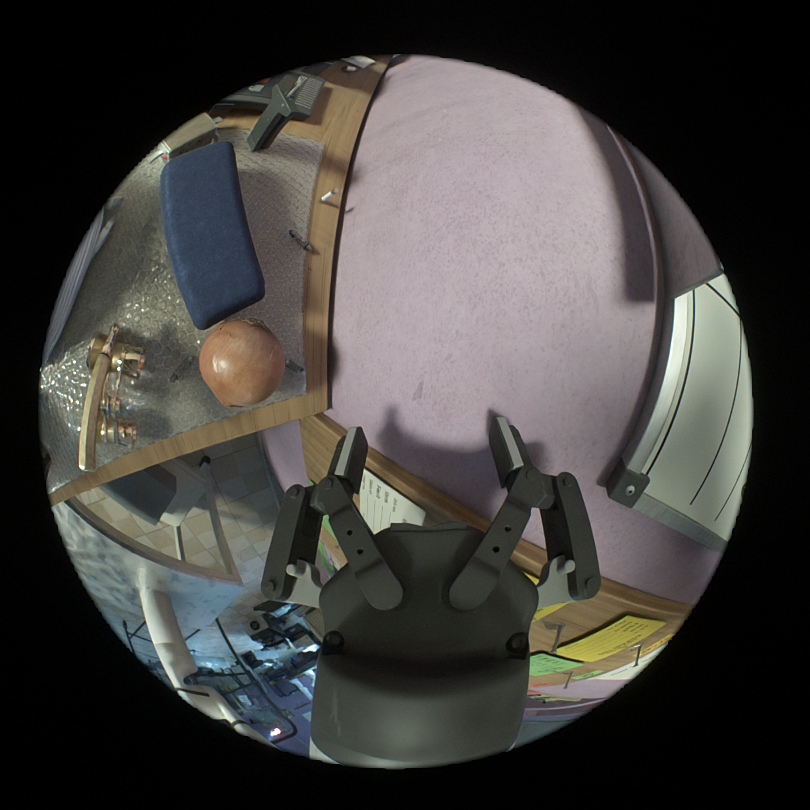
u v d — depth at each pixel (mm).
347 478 104
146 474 339
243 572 1045
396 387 202
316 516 102
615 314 69
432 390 175
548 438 118
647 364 61
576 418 102
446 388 165
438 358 163
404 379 193
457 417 165
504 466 98
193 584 225
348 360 244
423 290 154
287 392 227
